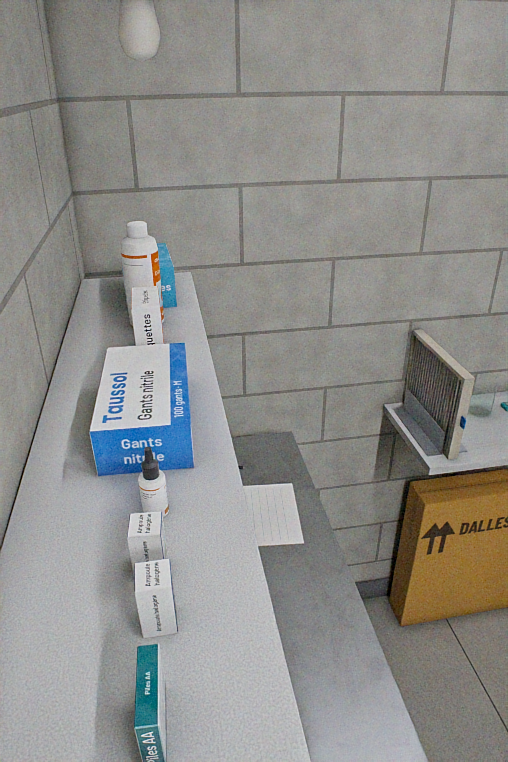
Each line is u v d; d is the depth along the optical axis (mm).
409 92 1286
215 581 508
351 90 1263
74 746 379
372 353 1625
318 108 1271
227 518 581
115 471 643
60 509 595
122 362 759
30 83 897
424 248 1489
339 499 1892
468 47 1257
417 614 2032
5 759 371
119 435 619
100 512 591
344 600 1101
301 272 1463
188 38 1158
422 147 1354
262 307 1494
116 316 1075
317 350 1588
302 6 1163
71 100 1178
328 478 1836
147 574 441
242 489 621
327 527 1282
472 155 1385
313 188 1360
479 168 1404
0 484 574
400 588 2018
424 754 840
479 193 1438
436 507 1763
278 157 1310
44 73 1030
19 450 656
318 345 1581
